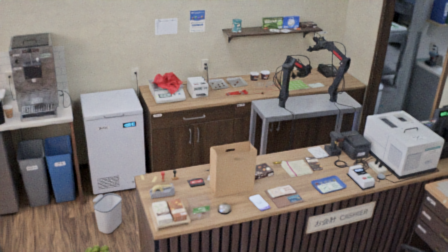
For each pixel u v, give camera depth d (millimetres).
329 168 3213
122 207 4134
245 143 2910
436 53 5339
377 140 3298
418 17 5312
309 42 4874
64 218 3953
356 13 4703
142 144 4165
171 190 2852
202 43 4459
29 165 3843
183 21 4288
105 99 4141
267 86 4541
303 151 3401
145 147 4508
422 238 3306
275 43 4738
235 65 4697
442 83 3699
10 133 4124
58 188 4056
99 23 4023
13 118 3654
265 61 4797
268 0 4485
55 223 3888
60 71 4085
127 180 4287
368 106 4771
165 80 4207
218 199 2859
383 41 4444
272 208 2802
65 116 3722
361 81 4789
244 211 2767
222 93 4352
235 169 2836
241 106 4284
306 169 3180
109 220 3736
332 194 2947
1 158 3642
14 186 3899
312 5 4679
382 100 6410
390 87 6839
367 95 4709
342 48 5036
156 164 4256
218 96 4291
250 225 2784
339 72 4075
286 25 4560
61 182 4036
